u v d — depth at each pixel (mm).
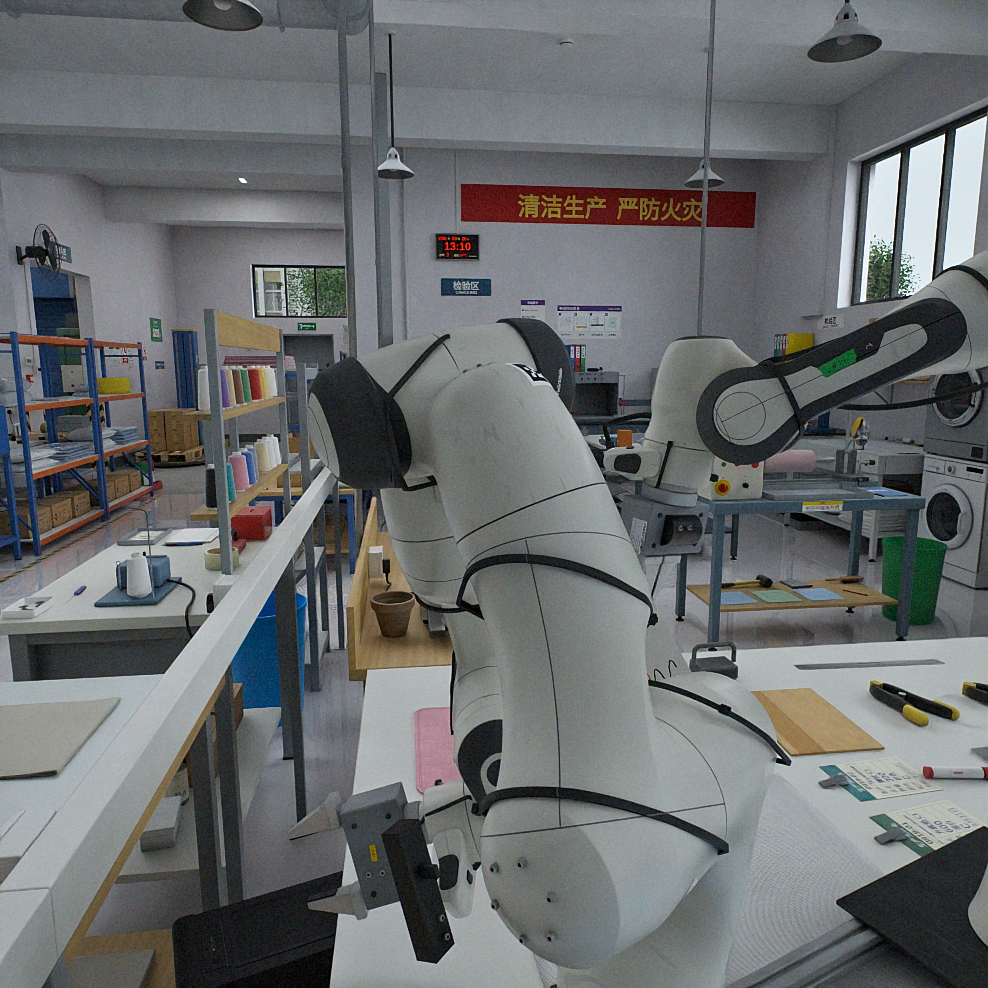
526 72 6615
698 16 4600
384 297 6934
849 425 4285
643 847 385
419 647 1854
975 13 4818
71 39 5926
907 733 1315
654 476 889
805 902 900
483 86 6945
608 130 7240
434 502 655
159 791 1249
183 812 2187
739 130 7401
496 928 862
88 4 3384
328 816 811
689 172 8931
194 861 1971
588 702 422
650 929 395
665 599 4804
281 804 2570
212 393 1726
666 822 399
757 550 6063
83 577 2116
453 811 790
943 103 5994
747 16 4638
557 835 378
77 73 6576
